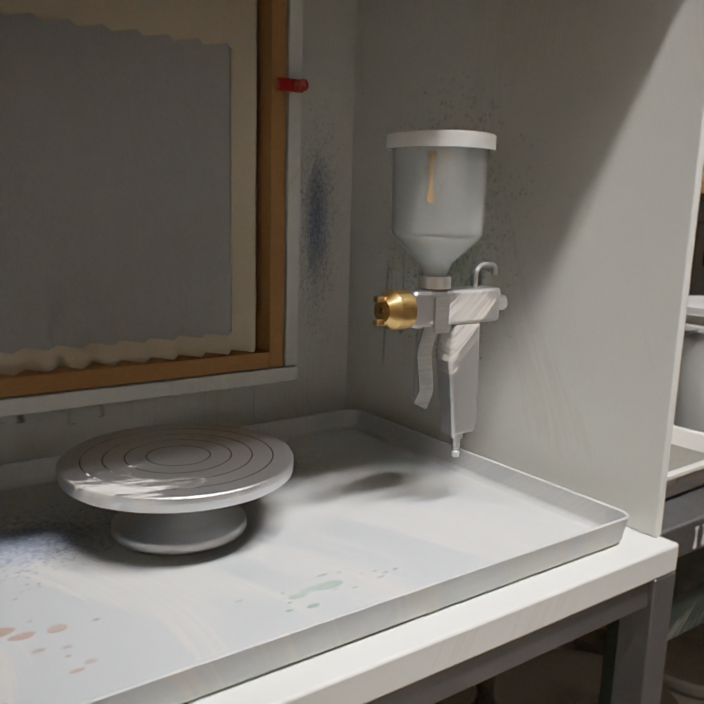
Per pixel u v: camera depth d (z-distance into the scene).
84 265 0.903
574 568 0.695
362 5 1.062
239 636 0.565
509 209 0.879
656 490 0.757
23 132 0.837
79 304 0.889
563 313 0.830
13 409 0.856
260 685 0.515
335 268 1.130
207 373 0.989
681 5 0.691
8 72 0.829
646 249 0.742
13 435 0.909
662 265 0.730
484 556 0.705
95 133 0.878
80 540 0.718
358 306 1.135
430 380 0.768
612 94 0.757
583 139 0.789
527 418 0.886
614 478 0.796
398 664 0.555
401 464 0.952
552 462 0.862
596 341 0.799
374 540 0.733
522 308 0.877
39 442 0.928
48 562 0.673
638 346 0.759
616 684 0.788
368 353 1.125
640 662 0.762
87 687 0.502
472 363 0.784
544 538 0.747
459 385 0.779
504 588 0.655
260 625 0.581
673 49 0.701
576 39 0.785
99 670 0.520
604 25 0.757
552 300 0.841
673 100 0.706
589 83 0.777
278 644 0.521
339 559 0.692
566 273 0.822
